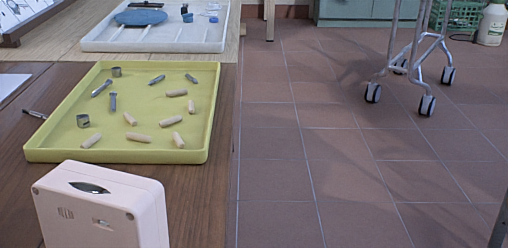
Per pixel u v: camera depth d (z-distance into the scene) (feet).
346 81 9.179
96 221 0.912
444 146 6.872
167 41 2.725
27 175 1.462
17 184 1.418
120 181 0.938
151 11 3.197
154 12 3.172
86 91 2.045
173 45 2.530
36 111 1.881
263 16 13.587
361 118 7.693
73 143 1.628
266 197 5.698
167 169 1.500
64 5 3.302
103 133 1.696
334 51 10.882
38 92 2.055
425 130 7.328
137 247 0.896
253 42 11.475
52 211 0.945
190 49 2.541
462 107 8.117
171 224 1.254
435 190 5.857
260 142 6.935
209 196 1.370
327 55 10.616
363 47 11.182
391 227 5.208
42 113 1.865
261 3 13.410
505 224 3.104
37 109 1.898
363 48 11.111
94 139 1.611
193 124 1.767
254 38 11.781
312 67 9.888
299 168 6.297
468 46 11.322
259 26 12.820
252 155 6.594
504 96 8.570
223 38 2.600
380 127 7.406
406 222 5.287
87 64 2.387
